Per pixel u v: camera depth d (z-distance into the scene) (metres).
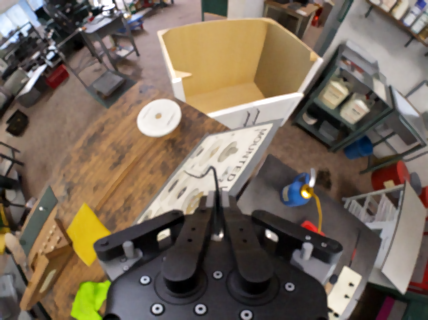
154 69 1.893
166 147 0.553
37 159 1.417
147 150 0.550
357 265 0.379
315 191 0.492
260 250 0.052
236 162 0.286
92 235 0.432
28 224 0.415
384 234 0.564
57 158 1.421
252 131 0.329
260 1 1.398
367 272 0.360
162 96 0.644
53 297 0.315
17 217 1.006
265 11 1.588
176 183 0.440
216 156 0.372
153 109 0.588
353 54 0.747
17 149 1.485
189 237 0.065
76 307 0.309
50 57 1.999
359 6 0.541
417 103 0.662
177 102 0.629
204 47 1.026
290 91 1.093
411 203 0.529
